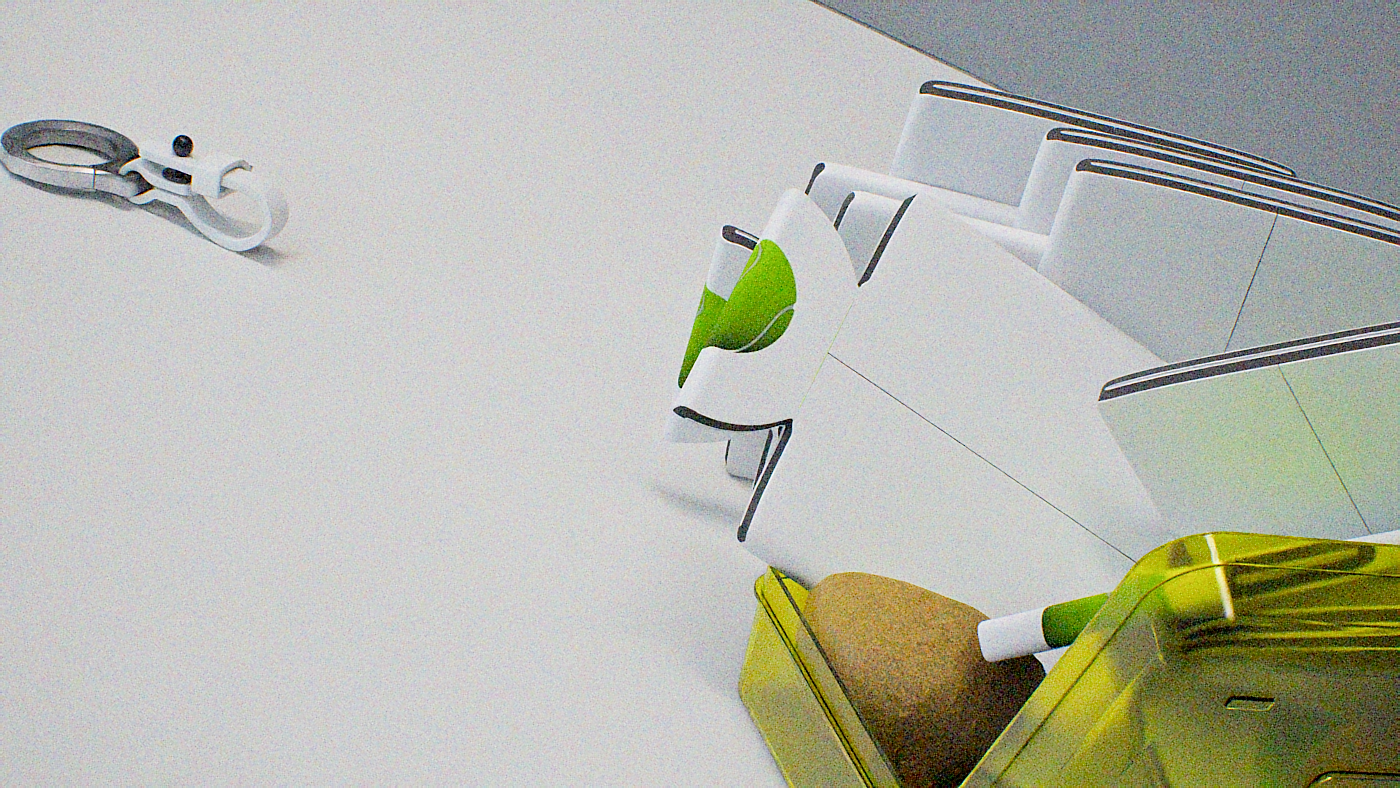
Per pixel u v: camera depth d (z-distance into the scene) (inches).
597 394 37.32
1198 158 33.66
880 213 33.62
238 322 36.72
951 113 33.95
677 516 35.37
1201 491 32.63
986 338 32.95
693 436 35.12
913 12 49.05
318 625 31.85
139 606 31.38
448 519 34.15
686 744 31.62
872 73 47.91
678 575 34.31
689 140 44.17
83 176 38.25
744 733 32.03
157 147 38.33
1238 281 33.39
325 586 32.48
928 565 32.25
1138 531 33.24
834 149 45.12
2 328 35.32
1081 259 33.38
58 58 41.56
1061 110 34.06
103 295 36.50
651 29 47.29
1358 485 31.91
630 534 34.79
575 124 43.71
